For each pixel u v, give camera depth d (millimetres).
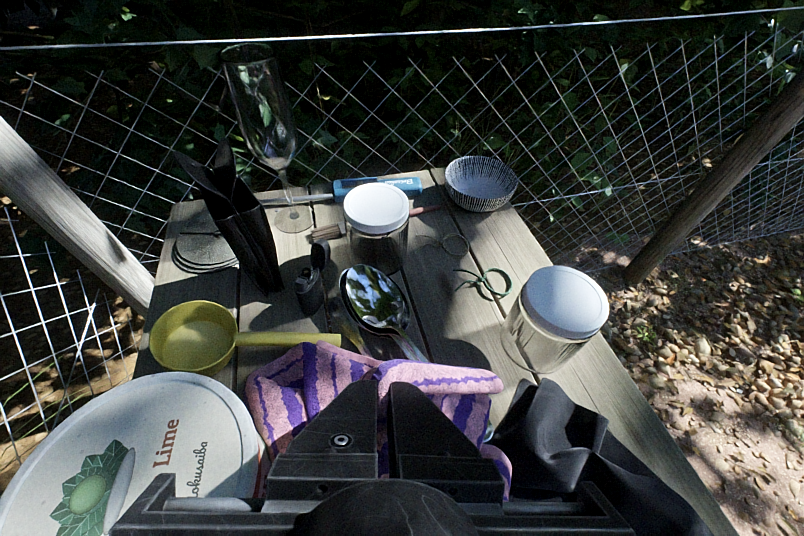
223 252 433
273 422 275
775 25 906
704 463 1031
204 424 214
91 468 197
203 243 442
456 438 142
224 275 422
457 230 486
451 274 435
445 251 450
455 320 393
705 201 1114
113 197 1036
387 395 180
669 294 1433
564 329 283
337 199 505
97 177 1091
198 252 432
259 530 94
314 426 143
